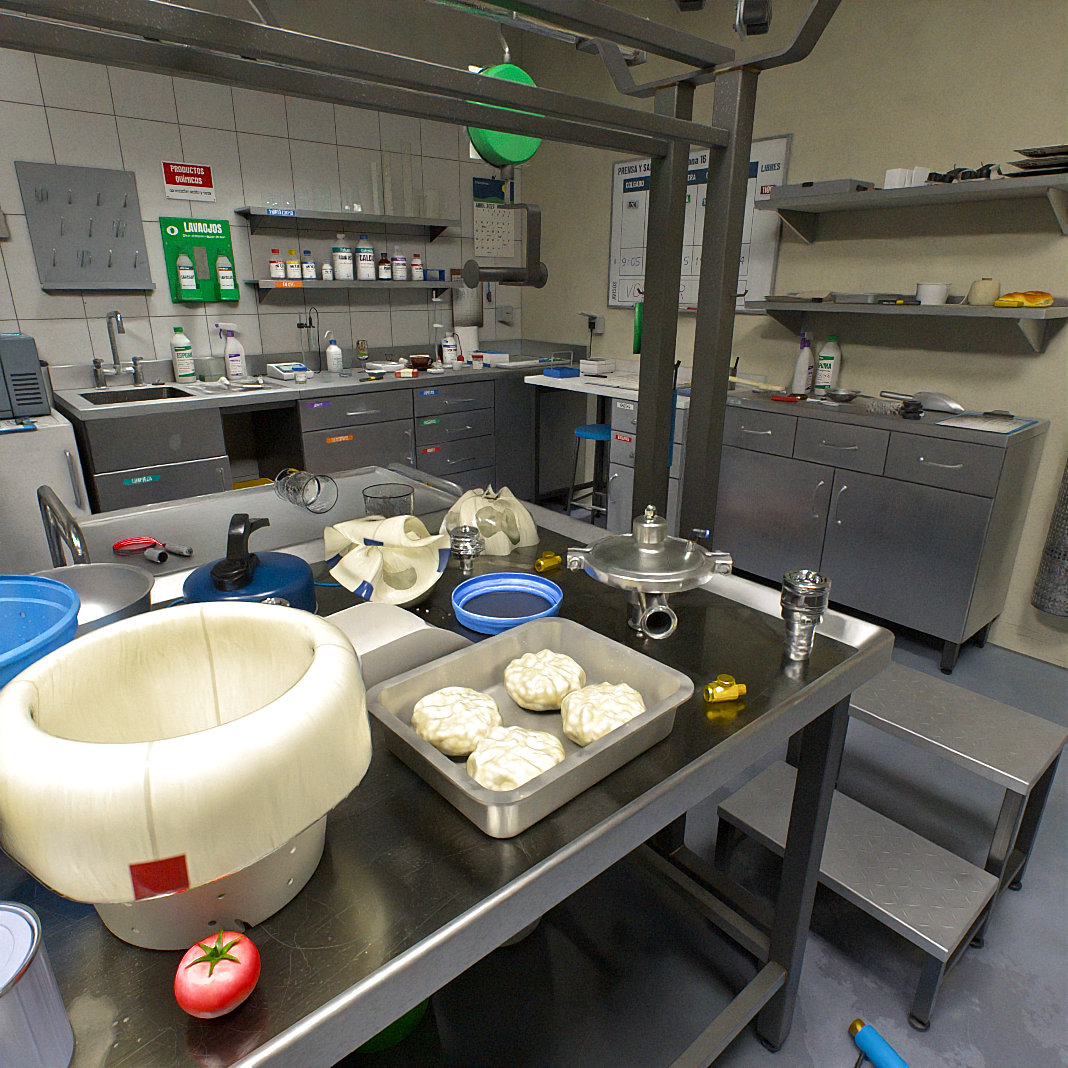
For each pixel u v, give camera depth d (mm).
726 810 1614
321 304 3680
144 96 2969
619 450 3316
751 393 3067
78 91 2826
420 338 4105
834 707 1058
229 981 512
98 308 3057
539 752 750
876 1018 1383
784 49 1033
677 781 729
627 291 3816
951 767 2103
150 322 3198
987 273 2560
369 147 3630
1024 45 2344
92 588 1099
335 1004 501
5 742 501
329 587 1261
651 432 1382
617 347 3978
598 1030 1358
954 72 2507
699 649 1054
